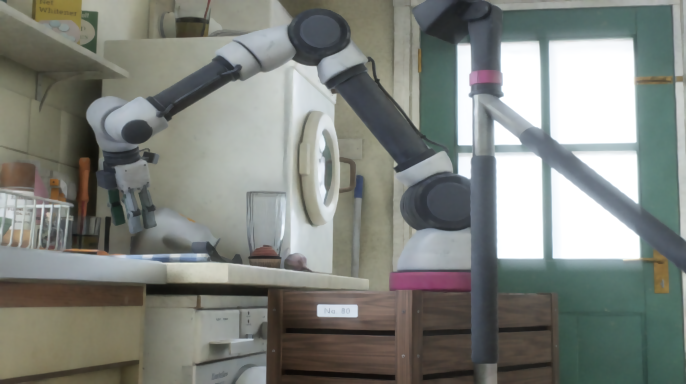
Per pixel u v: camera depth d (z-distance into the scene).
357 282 2.739
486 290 1.545
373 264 3.647
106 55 2.578
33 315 1.271
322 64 1.943
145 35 3.107
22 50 2.228
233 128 2.499
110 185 1.971
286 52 1.924
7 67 2.302
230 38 2.534
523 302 1.894
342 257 3.668
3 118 2.267
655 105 3.580
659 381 3.444
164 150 2.517
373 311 1.633
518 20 3.699
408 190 1.993
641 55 3.613
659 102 3.579
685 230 3.501
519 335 1.871
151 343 1.645
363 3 3.795
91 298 1.429
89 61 2.328
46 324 1.304
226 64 1.909
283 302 1.725
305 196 2.556
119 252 2.497
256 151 2.481
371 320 1.632
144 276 1.539
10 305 1.212
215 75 1.907
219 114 2.509
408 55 3.730
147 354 1.643
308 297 1.700
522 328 1.903
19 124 2.336
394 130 1.943
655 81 3.590
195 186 2.492
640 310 3.487
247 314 1.896
